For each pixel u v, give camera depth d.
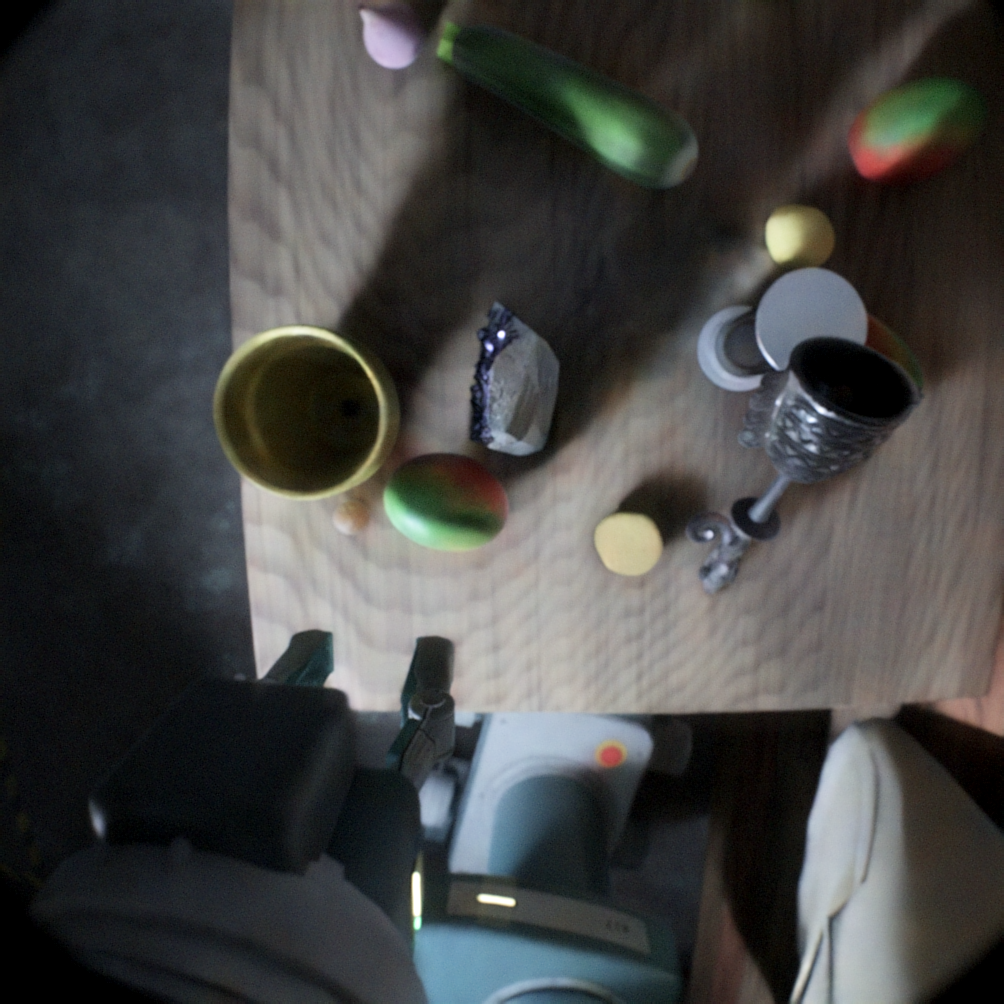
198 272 1.257
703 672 0.444
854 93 0.384
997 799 0.418
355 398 0.413
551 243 0.405
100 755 1.428
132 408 1.301
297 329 0.323
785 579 0.432
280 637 0.450
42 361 1.293
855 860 0.387
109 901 0.066
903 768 0.447
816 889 0.524
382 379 0.329
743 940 0.975
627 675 0.446
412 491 0.347
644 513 0.429
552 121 0.348
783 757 0.865
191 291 1.262
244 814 0.076
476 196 0.403
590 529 0.431
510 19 0.385
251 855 0.076
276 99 0.396
